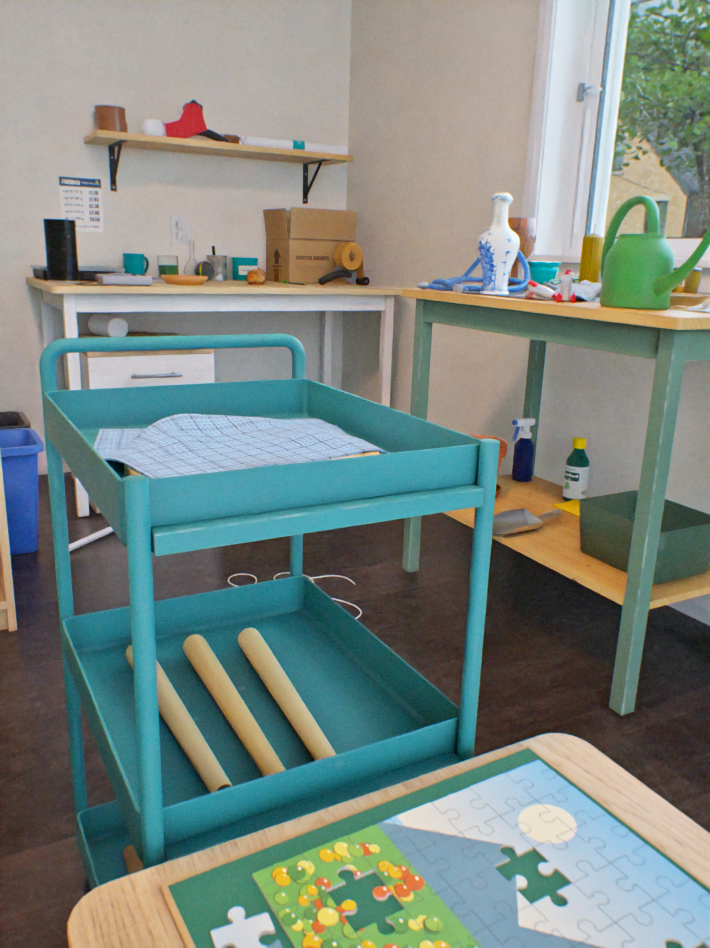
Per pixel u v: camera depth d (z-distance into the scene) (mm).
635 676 1565
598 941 547
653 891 592
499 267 1811
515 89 2431
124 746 826
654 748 1486
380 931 552
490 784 706
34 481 2259
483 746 1474
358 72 3235
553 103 2325
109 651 1017
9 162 2783
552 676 1729
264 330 3407
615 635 1928
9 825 1235
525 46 2373
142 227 3055
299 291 2750
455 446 714
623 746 1488
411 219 3007
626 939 549
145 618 589
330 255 3160
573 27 2291
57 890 1114
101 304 2486
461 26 2627
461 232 2743
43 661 1720
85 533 2488
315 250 3124
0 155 2765
